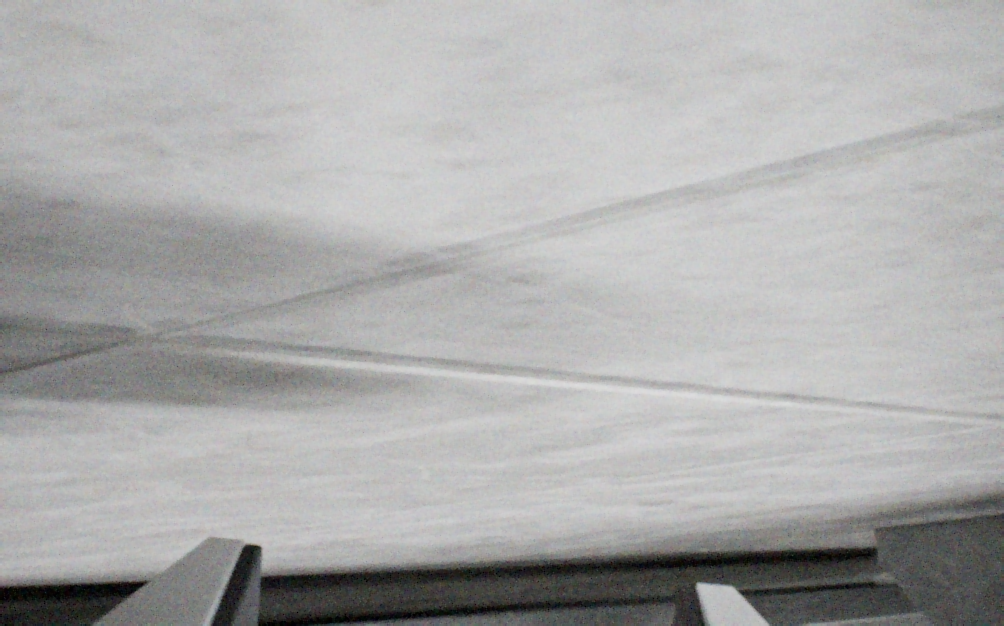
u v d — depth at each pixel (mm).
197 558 181
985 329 199
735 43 91
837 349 204
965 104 106
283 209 118
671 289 158
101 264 129
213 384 191
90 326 152
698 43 91
